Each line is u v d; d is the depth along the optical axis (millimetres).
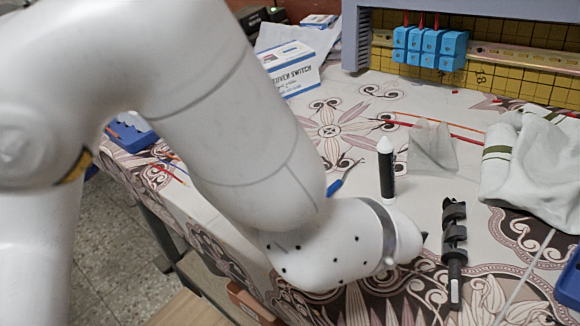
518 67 714
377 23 889
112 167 932
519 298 439
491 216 536
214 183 257
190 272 1287
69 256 379
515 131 634
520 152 562
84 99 198
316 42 1019
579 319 408
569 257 465
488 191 559
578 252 457
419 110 773
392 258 368
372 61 936
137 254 1712
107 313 1494
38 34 181
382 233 362
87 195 2144
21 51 181
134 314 1467
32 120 187
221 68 212
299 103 889
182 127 223
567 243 481
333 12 1152
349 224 334
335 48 1094
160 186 742
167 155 824
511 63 713
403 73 889
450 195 581
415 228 409
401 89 850
